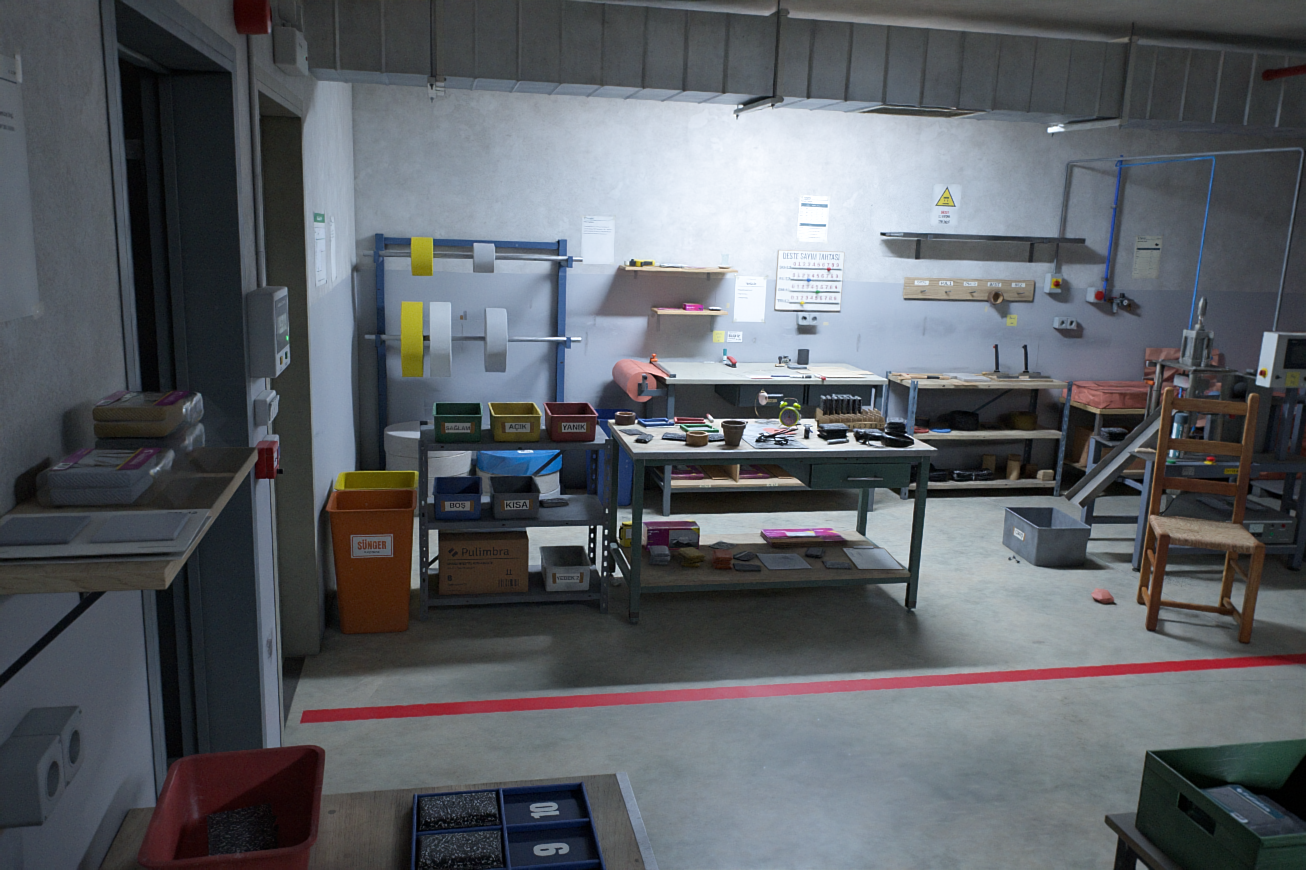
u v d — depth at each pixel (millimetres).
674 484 6242
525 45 4033
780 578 4686
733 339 6812
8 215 1185
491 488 4609
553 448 4506
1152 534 5002
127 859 1503
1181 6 4111
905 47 4327
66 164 1376
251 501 2702
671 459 4464
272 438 2899
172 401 1384
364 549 4297
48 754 1151
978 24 4632
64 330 1364
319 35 3884
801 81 4272
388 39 3933
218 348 2605
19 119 1218
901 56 4331
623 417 4931
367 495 4539
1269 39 4735
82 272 1435
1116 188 7083
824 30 4246
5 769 1116
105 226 1536
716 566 4758
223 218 2542
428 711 3742
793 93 4276
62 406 1355
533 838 1580
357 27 3903
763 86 4246
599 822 1636
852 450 4583
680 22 4128
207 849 1528
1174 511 5982
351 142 5996
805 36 4236
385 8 3908
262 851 1371
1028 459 7416
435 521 4498
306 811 1630
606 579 4681
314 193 4164
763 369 6575
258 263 2815
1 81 1168
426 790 1708
